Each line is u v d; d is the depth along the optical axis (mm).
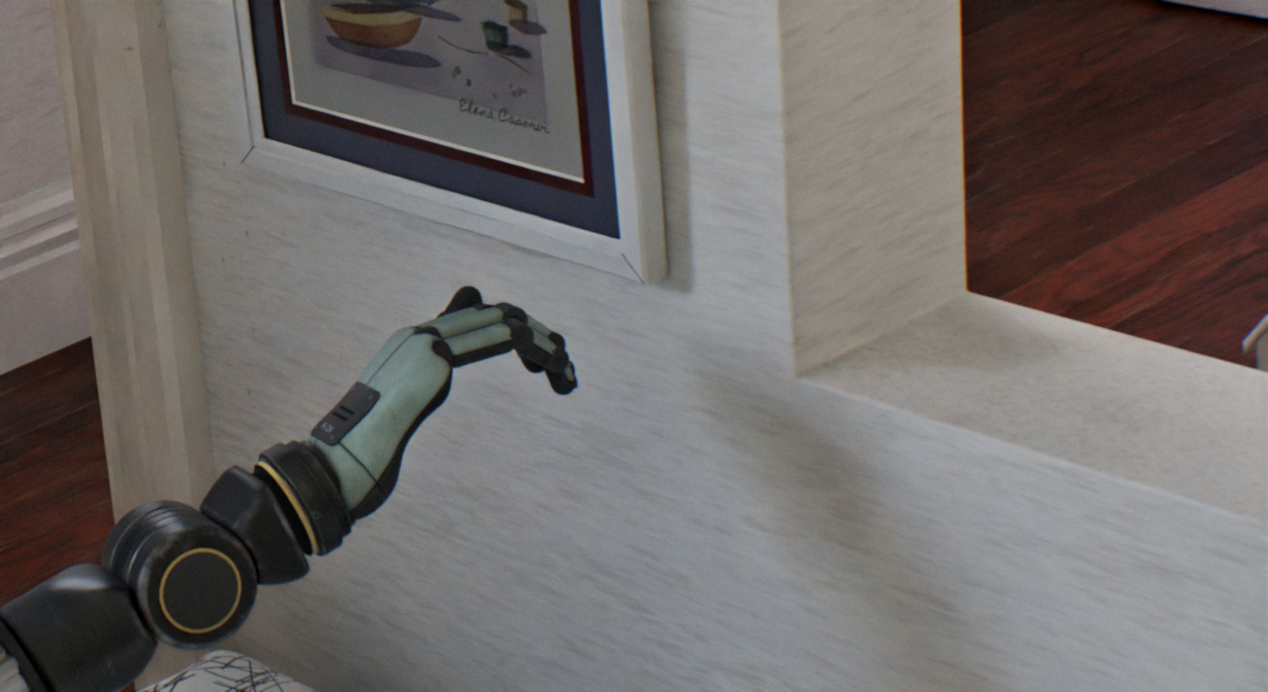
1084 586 1698
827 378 1804
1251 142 3467
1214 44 3754
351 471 1772
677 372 1882
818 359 1819
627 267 1857
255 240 2156
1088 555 1690
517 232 1921
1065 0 3954
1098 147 3502
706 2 1775
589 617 2010
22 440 3113
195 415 2251
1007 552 1731
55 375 3248
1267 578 1609
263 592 2275
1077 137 3535
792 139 1765
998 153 3518
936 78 1833
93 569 1774
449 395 2049
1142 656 1684
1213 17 3838
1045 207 3364
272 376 2188
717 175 1808
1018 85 3703
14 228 3243
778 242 1788
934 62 1829
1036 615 1730
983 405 1752
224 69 2125
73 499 2981
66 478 3024
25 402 3195
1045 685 1740
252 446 2231
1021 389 1765
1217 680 1652
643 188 1832
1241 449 1674
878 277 1838
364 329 2095
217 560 1745
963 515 1747
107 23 2154
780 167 1770
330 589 2212
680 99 1812
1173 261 3203
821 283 1807
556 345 1816
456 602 2109
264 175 2127
